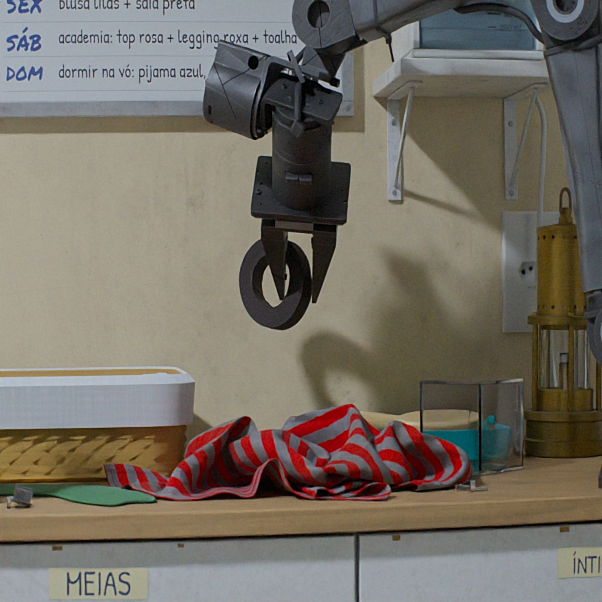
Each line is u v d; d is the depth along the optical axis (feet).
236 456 4.512
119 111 5.589
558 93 4.657
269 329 5.711
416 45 5.288
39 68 5.557
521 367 5.851
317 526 4.141
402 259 5.786
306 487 4.392
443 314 5.808
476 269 5.828
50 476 4.779
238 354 5.693
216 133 5.688
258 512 4.118
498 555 4.254
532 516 4.229
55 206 5.599
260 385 5.704
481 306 5.830
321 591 4.181
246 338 5.698
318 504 4.204
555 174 5.877
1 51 5.537
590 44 4.598
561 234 5.348
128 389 4.777
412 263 5.792
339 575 4.188
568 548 4.283
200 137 5.679
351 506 4.159
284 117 4.896
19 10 5.548
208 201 5.682
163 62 5.624
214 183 5.685
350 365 5.754
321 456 4.694
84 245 5.614
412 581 4.218
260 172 5.210
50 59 5.563
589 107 4.626
